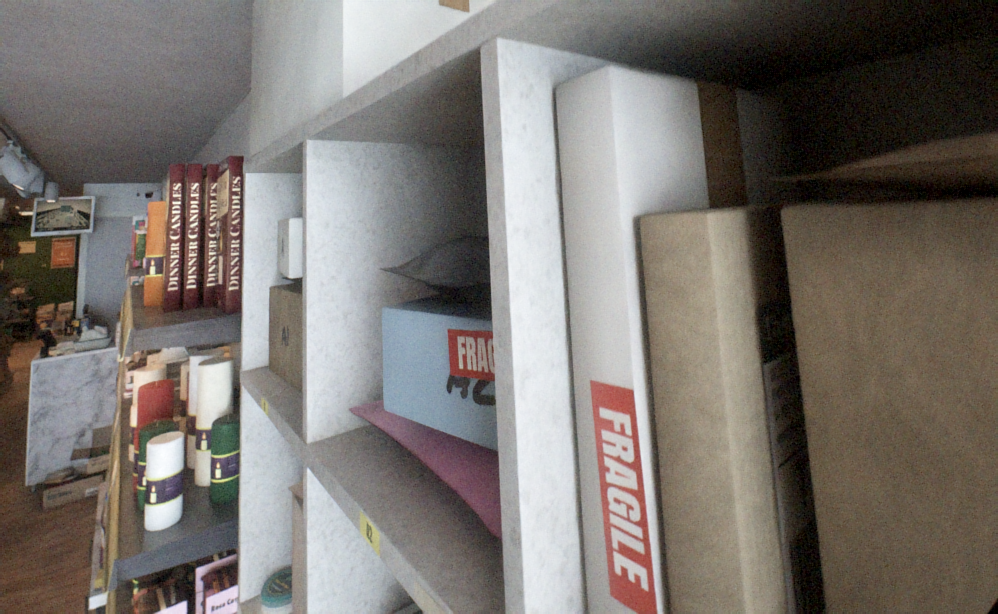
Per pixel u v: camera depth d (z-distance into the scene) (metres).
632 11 0.263
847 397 0.196
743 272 0.236
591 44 0.312
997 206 0.160
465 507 0.405
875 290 0.189
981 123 0.339
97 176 5.579
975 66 0.343
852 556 0.193
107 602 1.187
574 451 0.281
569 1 0.246
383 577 0.570
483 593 0.311
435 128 0.568
